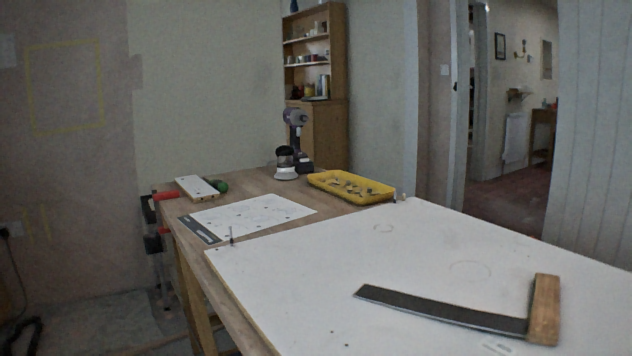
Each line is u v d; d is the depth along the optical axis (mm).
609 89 1525
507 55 3700
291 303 506
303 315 477
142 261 1966
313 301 510
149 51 1758
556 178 1960
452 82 2656
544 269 530
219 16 1909
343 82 3802
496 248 627
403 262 609
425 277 555
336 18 3594
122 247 1889
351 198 957
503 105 3811
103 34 1609
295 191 1089
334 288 542
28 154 1523
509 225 2641
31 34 1409
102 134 1722
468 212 2976
